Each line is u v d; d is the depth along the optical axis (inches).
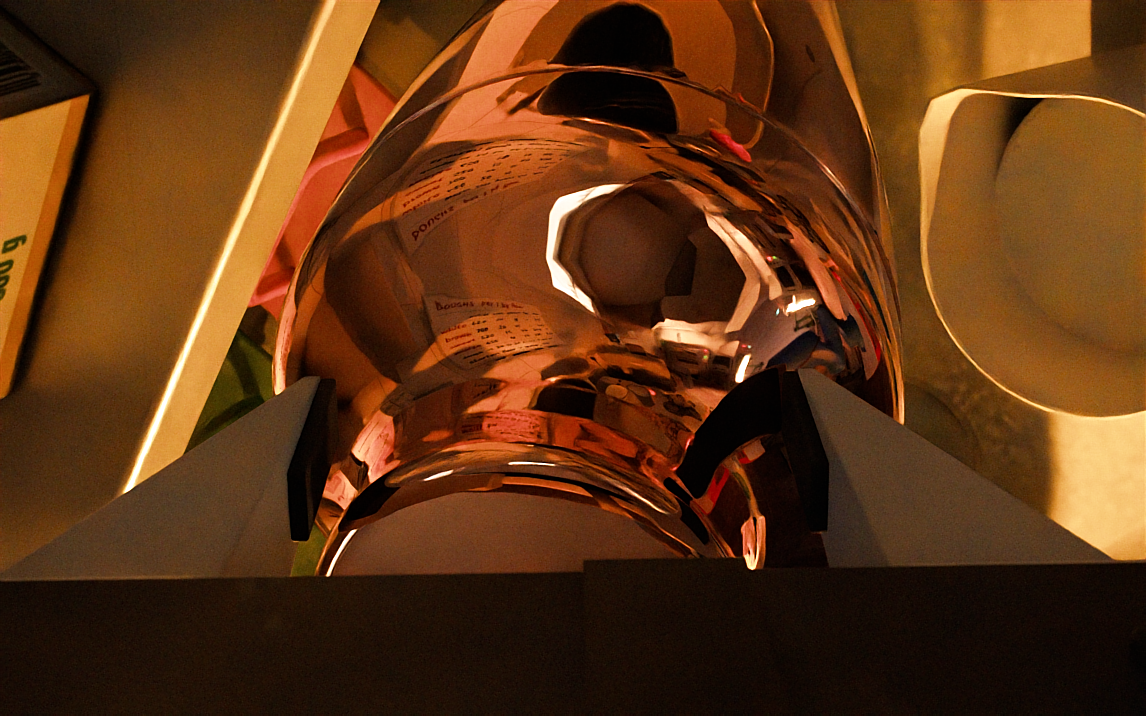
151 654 5.52
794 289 10.04
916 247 32.67
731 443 9.84
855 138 11.83
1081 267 27.36
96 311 18.30
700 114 10.46
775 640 5.56
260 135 16.39
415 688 5.32
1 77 16.83
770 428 10.03
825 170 10.91
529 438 8.95
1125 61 26.42
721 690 4.94
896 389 10.59
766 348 9.98
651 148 10.04
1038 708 5.17
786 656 5.47
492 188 10.00
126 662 5.48
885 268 11.09
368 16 16.16
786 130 10.85
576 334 9.72
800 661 5.44
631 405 9.45
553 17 11.59
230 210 16.88
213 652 5.53
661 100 10.47
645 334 9.77
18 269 18.05
